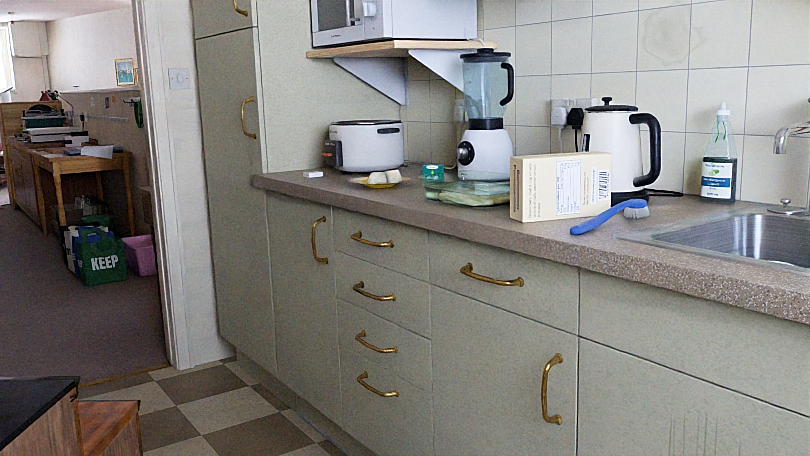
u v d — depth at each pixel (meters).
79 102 6.985
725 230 1.430
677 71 1.725
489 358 1.553
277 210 2.401
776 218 1.447
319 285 2.209
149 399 2.827
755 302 0.982
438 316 1.694
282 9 2.416
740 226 1.459
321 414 2.482
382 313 1.911
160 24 2.853
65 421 1.148
